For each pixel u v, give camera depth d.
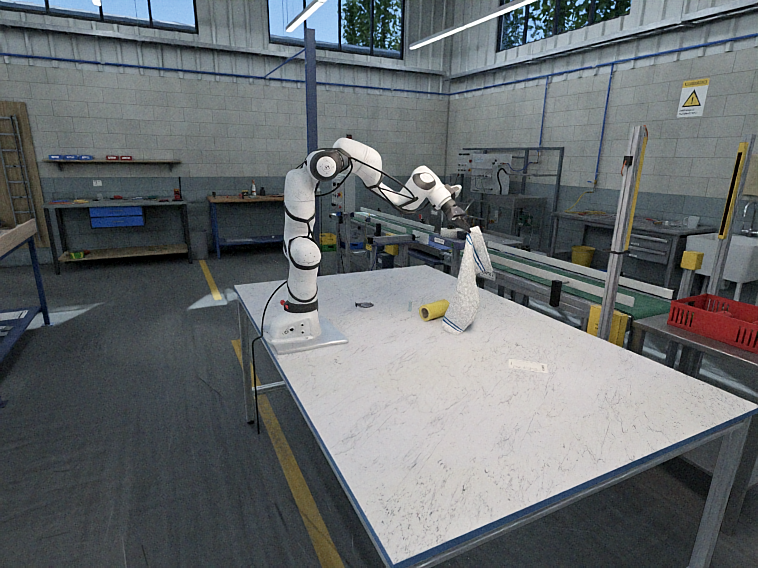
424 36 7.849
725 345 1.906
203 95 6.557
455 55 8.075
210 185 6.913
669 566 1.755
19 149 5.764
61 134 5.932
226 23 6.453
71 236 6.274
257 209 7.326
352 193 4.625
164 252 6.273
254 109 6.916
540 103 6.439
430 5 7.753
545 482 0.989
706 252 4.131
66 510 1.977
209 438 2.493
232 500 2.050
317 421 1.200
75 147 6.035
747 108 4.215
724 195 4.464
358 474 1.004
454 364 1.544
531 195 6.785
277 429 2.584
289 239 1.628
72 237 6.282
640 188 5.236
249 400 2.594
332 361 1.551
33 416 2.670
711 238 4.469
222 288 5.258
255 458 2.336
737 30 4.220
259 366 3.346
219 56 6.520
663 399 1.341
